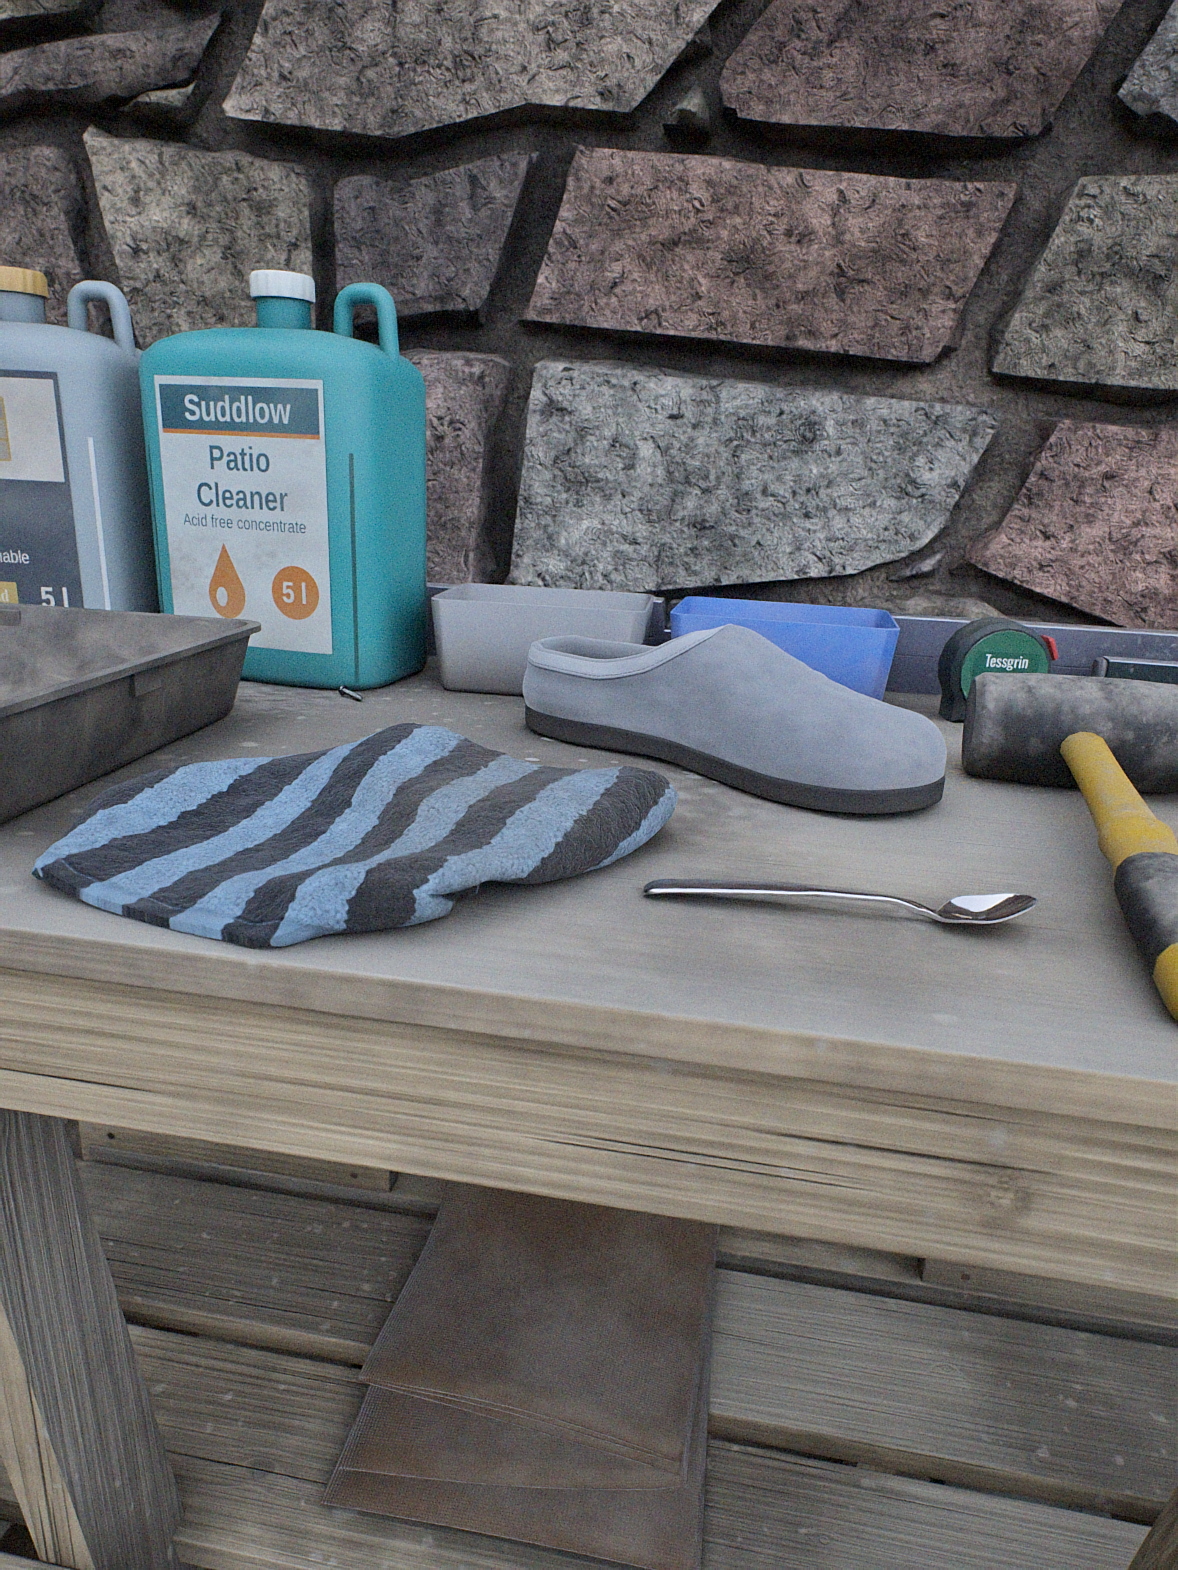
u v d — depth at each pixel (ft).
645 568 2.950
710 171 2.596
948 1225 1.093
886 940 1.230
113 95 2.819
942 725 2.343
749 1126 1.100
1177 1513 1.615
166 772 1.492
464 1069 1.144
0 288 2.407
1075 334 2.572
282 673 2.400
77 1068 1.247
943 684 2.406
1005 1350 2.586
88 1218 1.875
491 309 2.913
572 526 2.947
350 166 2.868
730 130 2.663
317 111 2.731
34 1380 1.724
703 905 1.304
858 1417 2.382
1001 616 2.826
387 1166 1.207
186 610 2.426
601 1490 2.149
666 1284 2.648
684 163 2.599
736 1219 1.140
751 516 2.863
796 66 2.505
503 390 2.917
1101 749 1.698
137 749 1.764
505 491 3.071
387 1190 3.034
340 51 2.668
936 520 2.786
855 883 1.399
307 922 1.128
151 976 1.143
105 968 1.151
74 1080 1.253
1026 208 2.584
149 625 2.145
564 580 2.988
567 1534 2.056
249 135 2.866
